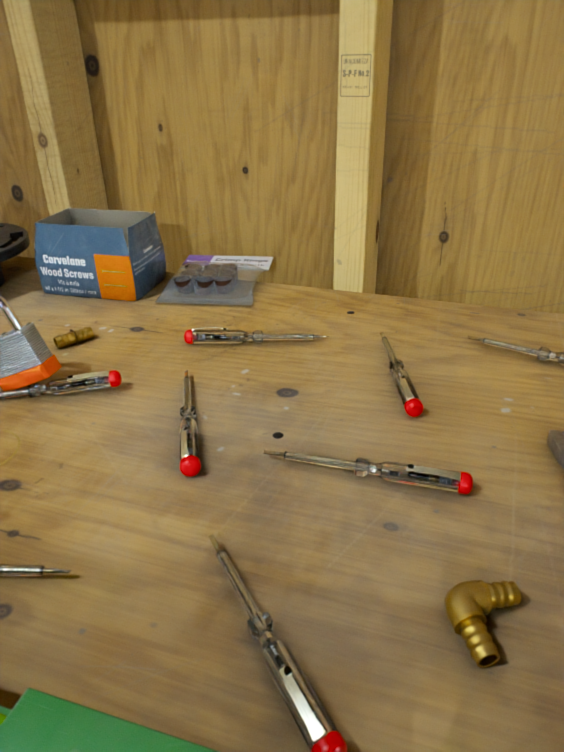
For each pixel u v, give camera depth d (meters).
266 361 0.541
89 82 0.800
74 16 0.757
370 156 0.646
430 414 0.461
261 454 0.421
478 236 0.732
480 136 0.679
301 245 0.813
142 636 0.295
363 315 0.625
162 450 0.427
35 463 0.417
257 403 0.479
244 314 0.633
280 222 0.807
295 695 0.251
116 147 0.833
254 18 0.696
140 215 0.698
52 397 0.494
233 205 0.818
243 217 0.822
